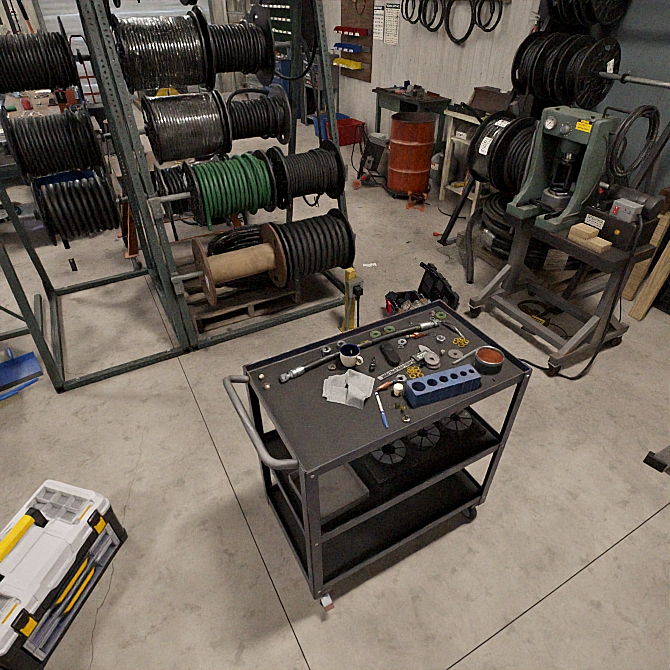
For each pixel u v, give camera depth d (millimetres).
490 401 2514
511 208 2702
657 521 1939
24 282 3543
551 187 2605
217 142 3025
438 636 1599
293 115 3250
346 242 2853
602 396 2540
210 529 1923
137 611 1664
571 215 2486
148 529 1922
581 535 1894
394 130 4516
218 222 4373
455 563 1806
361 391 1354
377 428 1268
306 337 2975
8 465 2177
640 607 1666
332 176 2711
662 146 2687
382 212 4611
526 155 3085
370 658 1547
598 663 1526
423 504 1832
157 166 3151
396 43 5492
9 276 2301
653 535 1889
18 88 2370
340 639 1594
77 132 2653
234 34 2705
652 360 2784
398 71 5628
